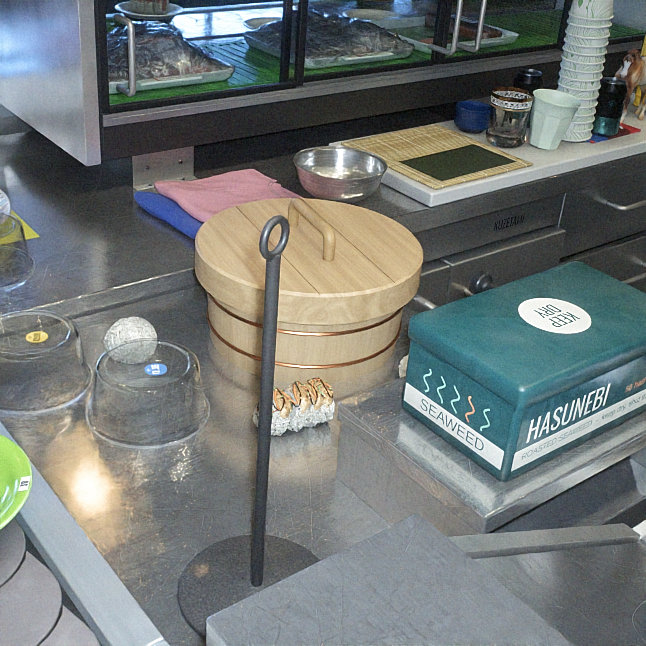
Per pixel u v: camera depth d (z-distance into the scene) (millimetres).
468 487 791
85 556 643
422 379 847
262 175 1555
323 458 957
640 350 839
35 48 1424
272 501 893
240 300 1023
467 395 804
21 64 1485
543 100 1668
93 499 877
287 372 1067
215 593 776
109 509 867
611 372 829
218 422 997
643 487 954
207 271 1051
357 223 1169
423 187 1508
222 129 1508
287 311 1007
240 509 880
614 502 929
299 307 1003
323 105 1617
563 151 1721
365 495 898
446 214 1532
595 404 837
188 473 920
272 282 639
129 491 891
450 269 1675
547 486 804
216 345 1122
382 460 861
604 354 805
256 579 776
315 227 1079
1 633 585
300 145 1718
